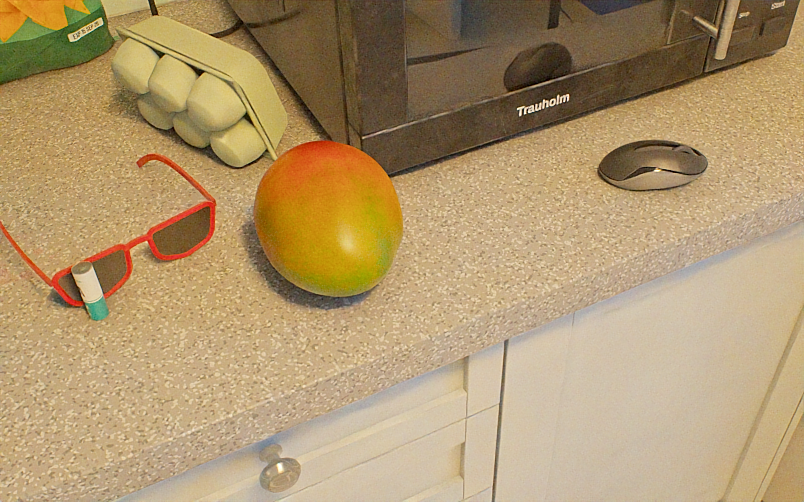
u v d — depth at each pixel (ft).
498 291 2.189
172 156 2.637
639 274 2.342
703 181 2.508
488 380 2.565
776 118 2.739
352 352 2.046
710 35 2.618
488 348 2.461
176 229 2.230
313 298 2.180
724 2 2.681
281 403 1.972
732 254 2.777
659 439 3.476
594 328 2.714
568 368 2.793
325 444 2.426
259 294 2.194
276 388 1.970
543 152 2.624
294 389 1.967
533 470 3.068
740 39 2.804
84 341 2.085
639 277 2.351
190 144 2.648
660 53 2.688
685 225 2.366
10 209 2.460
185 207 2.455
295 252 1.979
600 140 2.666
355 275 1.971
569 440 3.113
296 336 2.086
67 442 1.871
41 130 2.751
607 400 3.058
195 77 2.453
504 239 2.334
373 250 1.978
